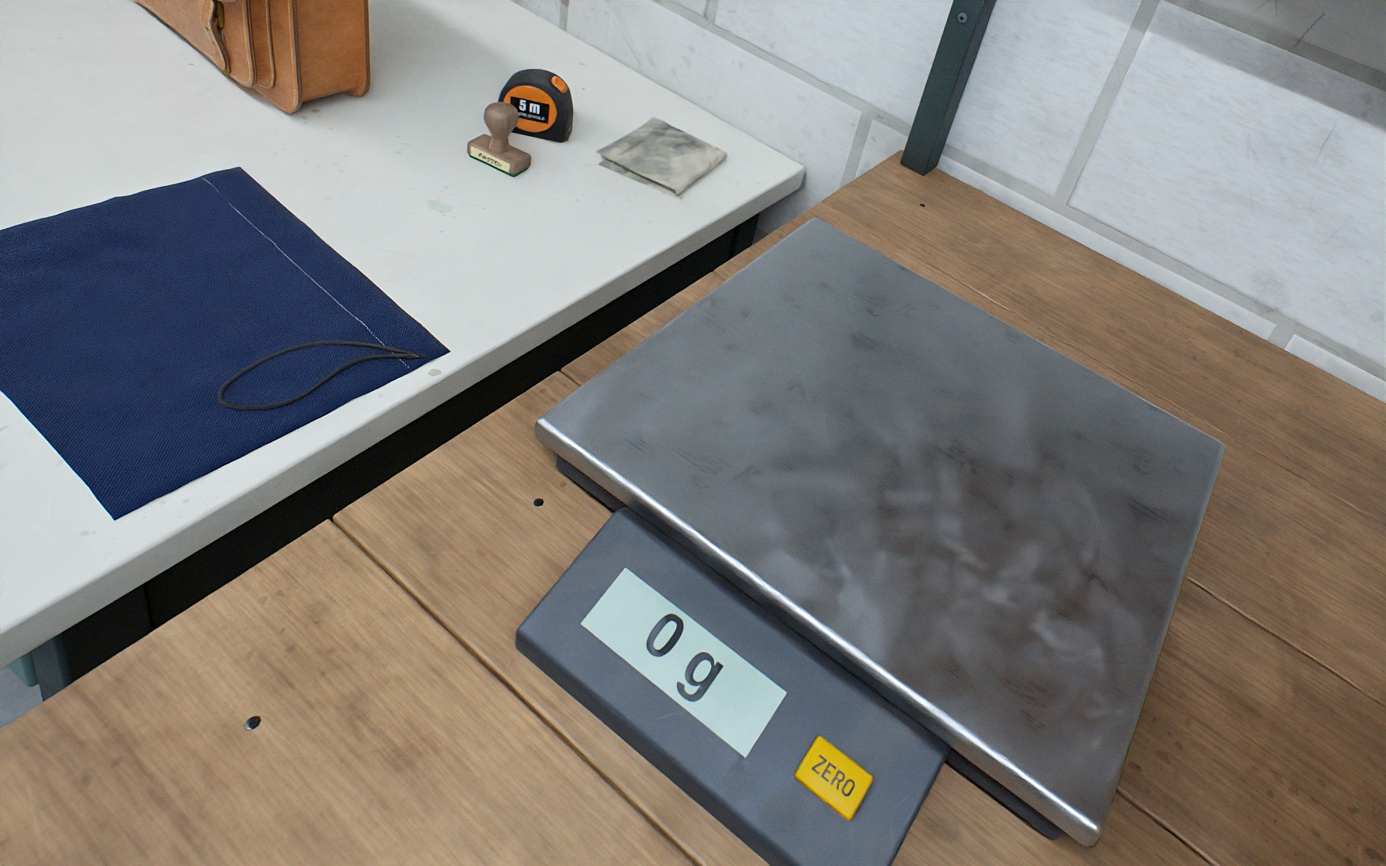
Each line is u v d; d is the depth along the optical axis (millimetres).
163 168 820
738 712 437
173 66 949
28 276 689
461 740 429
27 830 385
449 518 518
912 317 672
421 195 871
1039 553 525
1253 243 830
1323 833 488
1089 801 418
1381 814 505
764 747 429
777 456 538
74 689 418
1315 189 787
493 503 532
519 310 776
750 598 477
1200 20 790
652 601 467
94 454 586
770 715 436
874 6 954
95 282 696
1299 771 511
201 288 717
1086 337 789
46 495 565
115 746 405
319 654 445
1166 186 854
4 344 640
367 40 927
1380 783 518
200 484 588
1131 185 872
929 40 934
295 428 635
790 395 580
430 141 944
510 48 1141
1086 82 862
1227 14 779
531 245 847
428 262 799
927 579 494
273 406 641
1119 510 566
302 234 789
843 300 670
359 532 500
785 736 432
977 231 888
